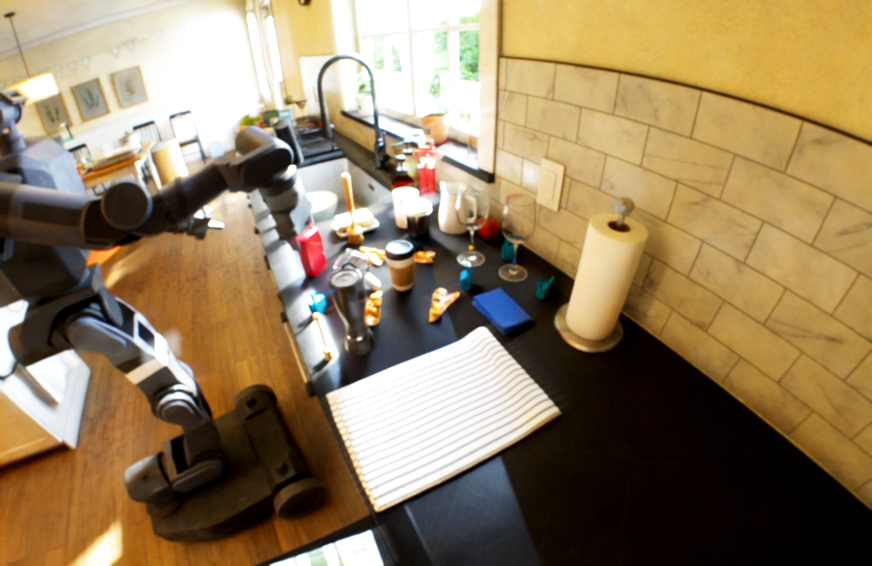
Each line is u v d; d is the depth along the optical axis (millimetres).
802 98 312
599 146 635
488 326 713
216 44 4524
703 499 395
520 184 881
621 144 590
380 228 1056
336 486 1286
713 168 457
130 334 765
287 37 2591
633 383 575
